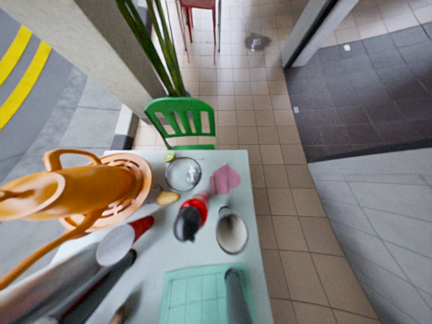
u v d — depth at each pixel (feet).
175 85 3.032
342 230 3.214
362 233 2.894
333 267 3.174
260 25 6.305
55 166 0.788
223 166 1.387
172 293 1.057
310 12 4.390
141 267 1.112
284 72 5.374
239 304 0.819
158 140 4.164
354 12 6.317
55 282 0.891
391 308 2.810
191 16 5.856
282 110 4.718
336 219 3.299
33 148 3.967
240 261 1.132
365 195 2.765
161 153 1.462
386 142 4.297
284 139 4.292
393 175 2.456
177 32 6.029
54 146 4.000
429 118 4.575
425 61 5.307
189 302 1.044
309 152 4.142
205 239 1.177
